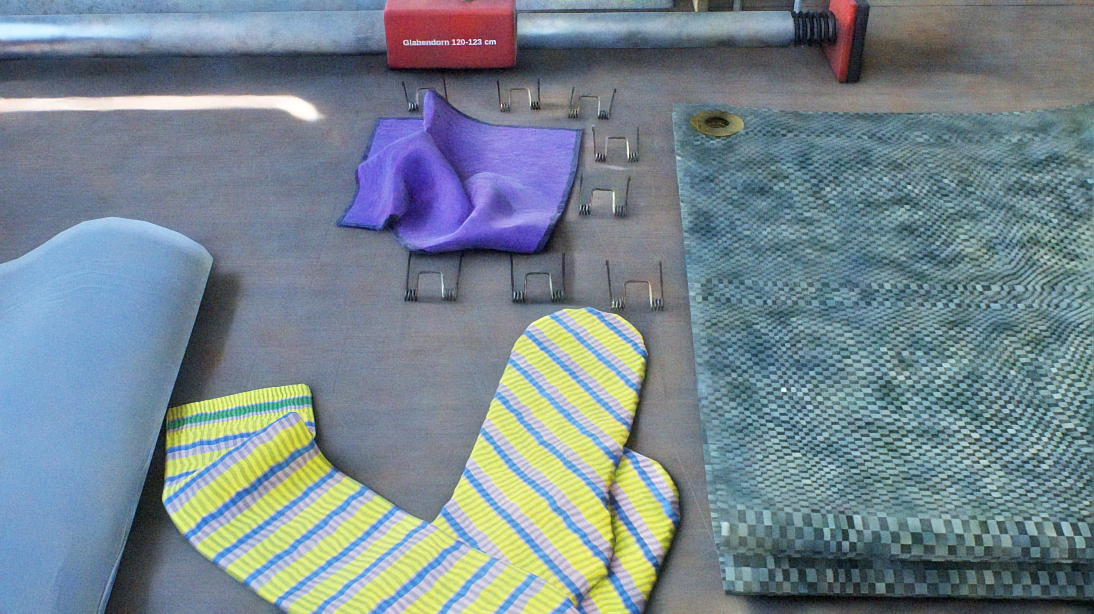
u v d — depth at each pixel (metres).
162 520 0.584
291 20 0.977
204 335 0.708
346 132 0.920
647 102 0.954
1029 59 1.011
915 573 0.543
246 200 0.837
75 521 0.546
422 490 0.598
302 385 0.660
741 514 0.554
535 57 1.030
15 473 0.557
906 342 0.682
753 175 0.842
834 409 0.625
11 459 0.563
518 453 0.612
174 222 0.814
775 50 1.034
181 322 0.685
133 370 0.635
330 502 0.585
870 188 0.828
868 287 0.733
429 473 0.608
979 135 0.891
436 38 0.969
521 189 0.825
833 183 0.834
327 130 0.923
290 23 0.975
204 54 0.991
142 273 0.695
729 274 0.746
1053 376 0.645
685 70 1.003
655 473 0.599
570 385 0.657
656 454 0.617
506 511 0.574
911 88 0.968
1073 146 0.866
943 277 0.741
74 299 0.662
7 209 0.833
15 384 0.608
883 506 0.558
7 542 0.524
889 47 1.036
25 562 0.518
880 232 0.782
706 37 0.975
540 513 0.570
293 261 0.772
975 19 1.085
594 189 0.811
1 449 0.568
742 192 0.828
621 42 0.980
